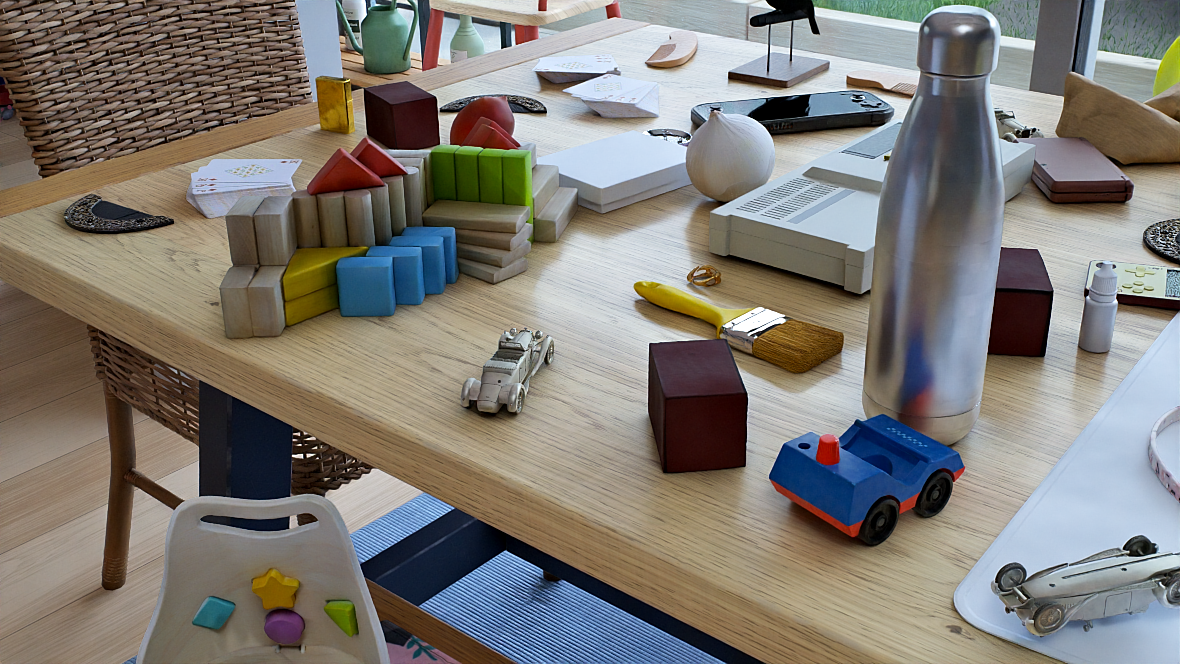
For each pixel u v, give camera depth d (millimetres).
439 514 2094
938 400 800
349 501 2140
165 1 1747
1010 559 719
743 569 718
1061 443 830
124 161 1349
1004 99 1501
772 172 1291
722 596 711
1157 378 900
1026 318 923
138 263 1110
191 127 1790
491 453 829
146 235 1167
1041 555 722
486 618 1860
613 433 849
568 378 917
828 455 725
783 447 748
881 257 787
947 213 750
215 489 1254
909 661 649
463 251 1079
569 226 1171
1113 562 670
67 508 2133
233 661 1066
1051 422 853
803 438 752
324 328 993
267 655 1072
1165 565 666
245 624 1067
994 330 930
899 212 765
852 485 710
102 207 1225
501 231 1077
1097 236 1133
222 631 1061
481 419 867
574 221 1182
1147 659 645
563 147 1369
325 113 1422
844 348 951
